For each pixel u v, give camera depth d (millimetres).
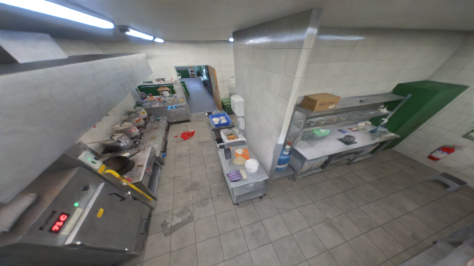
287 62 927
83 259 1180
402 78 2313
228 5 589
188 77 11308
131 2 531
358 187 2456
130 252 1464
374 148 2989
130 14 722
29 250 829
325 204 2202
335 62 1693
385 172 2735
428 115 2508
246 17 842
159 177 2702
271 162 1684
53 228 898
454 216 2025
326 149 2206
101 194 1270
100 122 2572
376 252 1687
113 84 1503
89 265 1331
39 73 793
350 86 2073
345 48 1599
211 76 4165
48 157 717
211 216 2069
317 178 2634
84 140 2132
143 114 3612
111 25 807
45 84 808
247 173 1853
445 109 2460
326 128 2675
